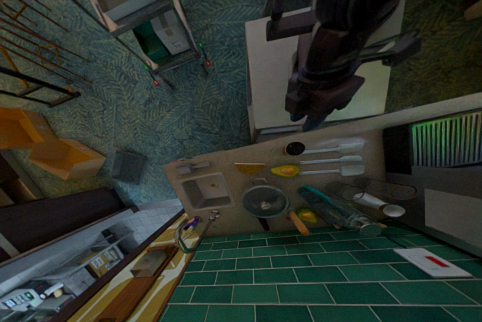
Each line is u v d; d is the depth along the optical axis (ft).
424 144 1.161
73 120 5.068
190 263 1.653
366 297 0.947
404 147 1.205
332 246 1.446
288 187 1.697
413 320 0.791
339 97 0.488
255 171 1.598
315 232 1.721
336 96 0.475
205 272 1.467
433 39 3.162
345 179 1.575
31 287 3.819
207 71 3.987
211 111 4.308
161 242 2.345
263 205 1.229
